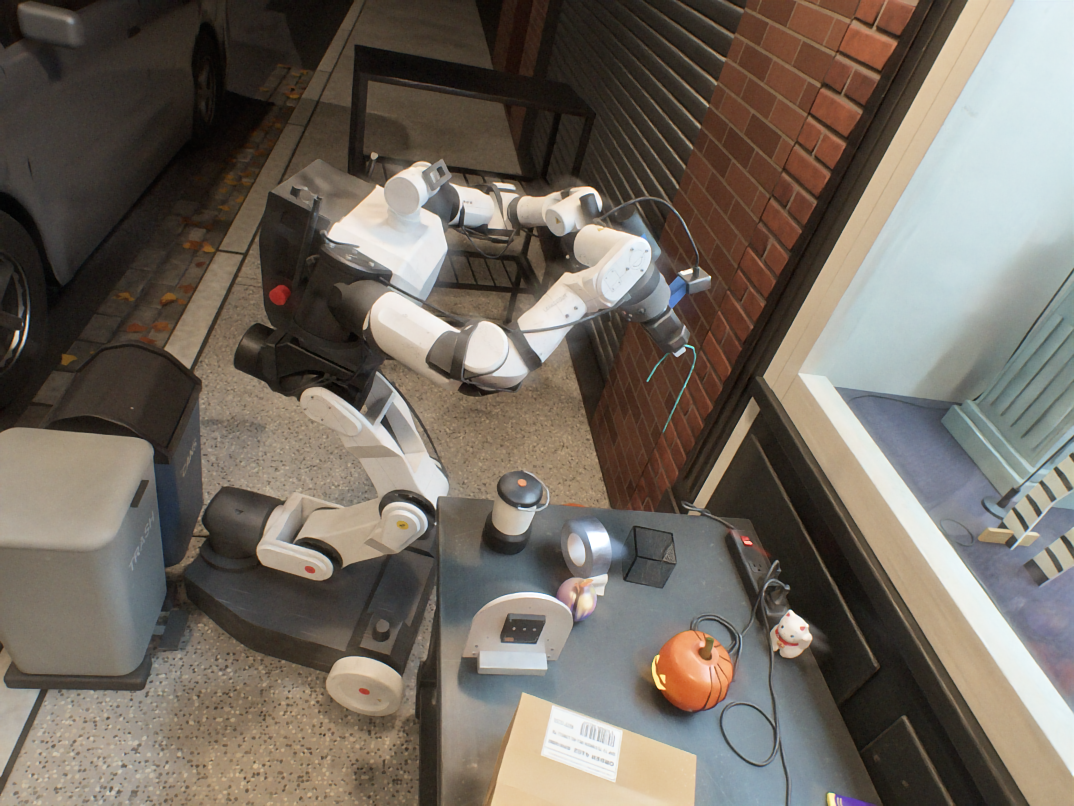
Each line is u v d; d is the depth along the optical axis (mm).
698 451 1936
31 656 1551
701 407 1962
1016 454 1328
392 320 1009
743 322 1782
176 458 1741
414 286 1185
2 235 2226
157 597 1749
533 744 860
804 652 1236
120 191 3098
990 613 987
